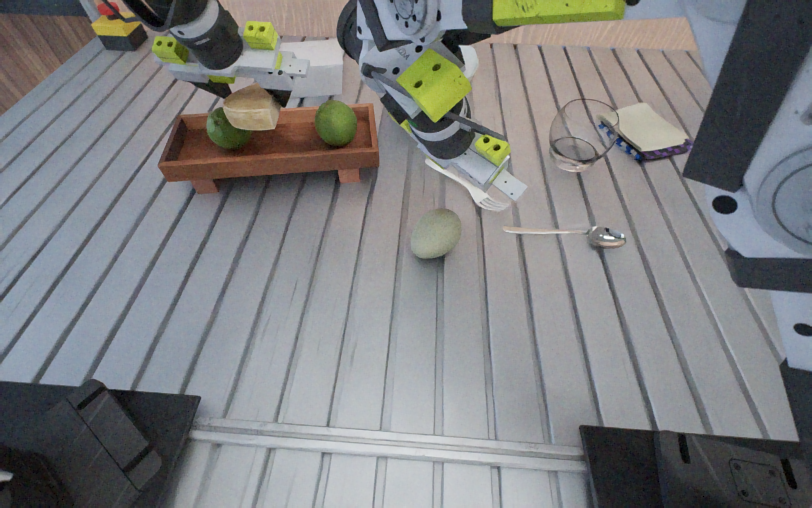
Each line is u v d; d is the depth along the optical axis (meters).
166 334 0.446
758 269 0.156
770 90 0.120
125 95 0.747
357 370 0.421
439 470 0.374
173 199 0.578
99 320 0.457
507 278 0.494
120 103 0.730
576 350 0.436
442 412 0.401
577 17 0.165
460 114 0.355
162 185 0.605
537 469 0.364
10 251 0.518
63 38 1.119
